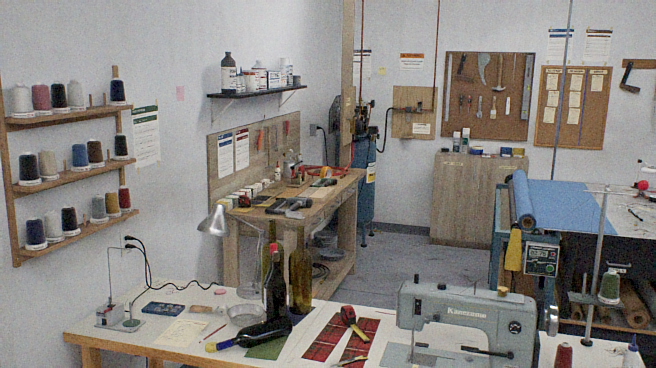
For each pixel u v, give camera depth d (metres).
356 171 4.591
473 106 5.490
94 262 2.416
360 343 2.146
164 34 2.780
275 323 2.138
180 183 3.037
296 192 3.787
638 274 3.101
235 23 3.510
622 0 4.976
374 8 5.583
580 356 2.084
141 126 2.657
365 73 5.741
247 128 3.751
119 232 2.565
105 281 2.497
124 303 2.449
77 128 2.252
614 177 5.292
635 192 4.094
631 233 3.130
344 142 4.443
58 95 2.047
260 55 3.916
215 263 3.512
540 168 5.460
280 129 4.344
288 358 2.033
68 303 2.283
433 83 5.575
